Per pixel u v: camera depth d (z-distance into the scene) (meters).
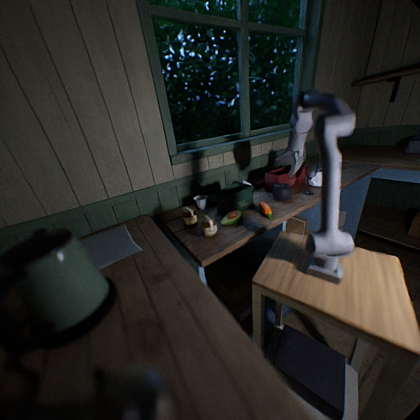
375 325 0.453
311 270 0.592
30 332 0.437
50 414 0.321
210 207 1.041
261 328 0.693
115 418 0.206
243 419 0.285
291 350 0.888
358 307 0.494
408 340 0.421
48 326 0.399
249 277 0.965
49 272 0.380
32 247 0.386
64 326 0.416
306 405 0.801
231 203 0.884
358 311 0.485
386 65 1.654
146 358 0.372
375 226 1.666
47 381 0.365
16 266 0.358
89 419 0.224
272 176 1.073
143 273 0.589
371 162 1.396
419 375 0.950
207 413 0.295
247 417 0.286
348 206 1.557
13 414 0.325
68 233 0.430
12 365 0.400
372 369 0.995
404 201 1.829
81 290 0.426
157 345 0.390
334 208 0.533
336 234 0.547
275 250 0.730
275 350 0.981
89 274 0.447
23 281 0.369
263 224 0.813
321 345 0.893
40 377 0.373
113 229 0.883
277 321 1.071
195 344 0.382
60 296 0.398
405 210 1.845
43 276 0.376
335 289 0.546
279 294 0.564
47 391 0.351
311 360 0.847
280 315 1.036
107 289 0.500
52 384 0.359
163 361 0.363
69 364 0.385
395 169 1.318
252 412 0.290
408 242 1.447
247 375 0.328
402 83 1.611
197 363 0.353
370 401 0.544
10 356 0.418
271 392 0.307
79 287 0.422
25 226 0.749
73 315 0.419
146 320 0.444
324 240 0.552
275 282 0.593
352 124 0.477
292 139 0.753
